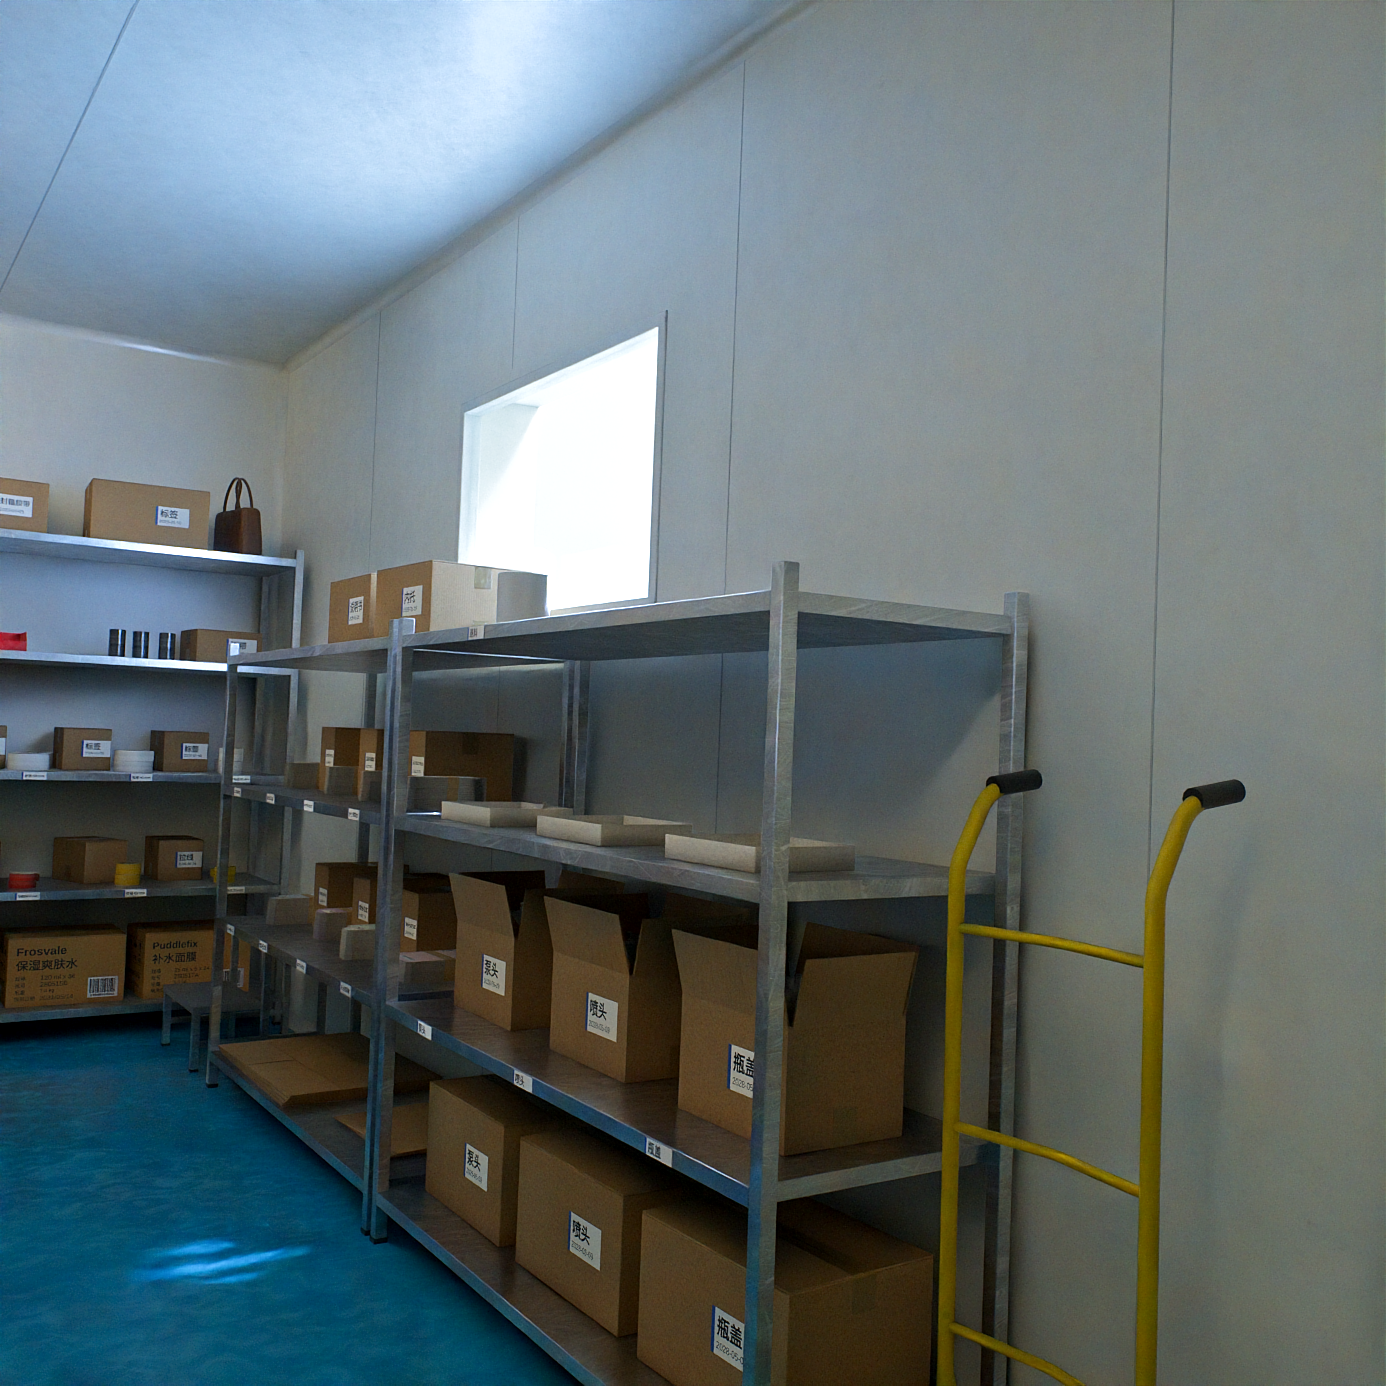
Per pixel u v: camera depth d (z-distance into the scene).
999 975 2.176
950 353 2.434
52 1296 2.767
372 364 4.997
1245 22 1.957
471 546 4.257
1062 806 2.167
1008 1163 2.167
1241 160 1.951
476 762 3.662
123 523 5.140
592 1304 2.472
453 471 4.311
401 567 3.481
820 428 2.740
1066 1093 2.132
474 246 4.257
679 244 3.230
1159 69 2.080
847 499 2.657
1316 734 1.810
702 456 3.101
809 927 2.463
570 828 2.565
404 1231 3.195
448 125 3.500
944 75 2.484
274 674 5.379
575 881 3.203
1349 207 1.809
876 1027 2.174
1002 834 2.185
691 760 3.076
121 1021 5.306
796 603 1.938
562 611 3.627
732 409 3.008
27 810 5.339
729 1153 2.076
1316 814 1.805
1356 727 1.764
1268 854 1.860
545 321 3.812
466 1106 2.963
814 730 2.708
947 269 2.452
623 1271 2.405
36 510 4.995
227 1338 2.607
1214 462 1.963
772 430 2.878
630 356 3.840
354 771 4.043
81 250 4.542
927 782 2.429
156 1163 3.620
